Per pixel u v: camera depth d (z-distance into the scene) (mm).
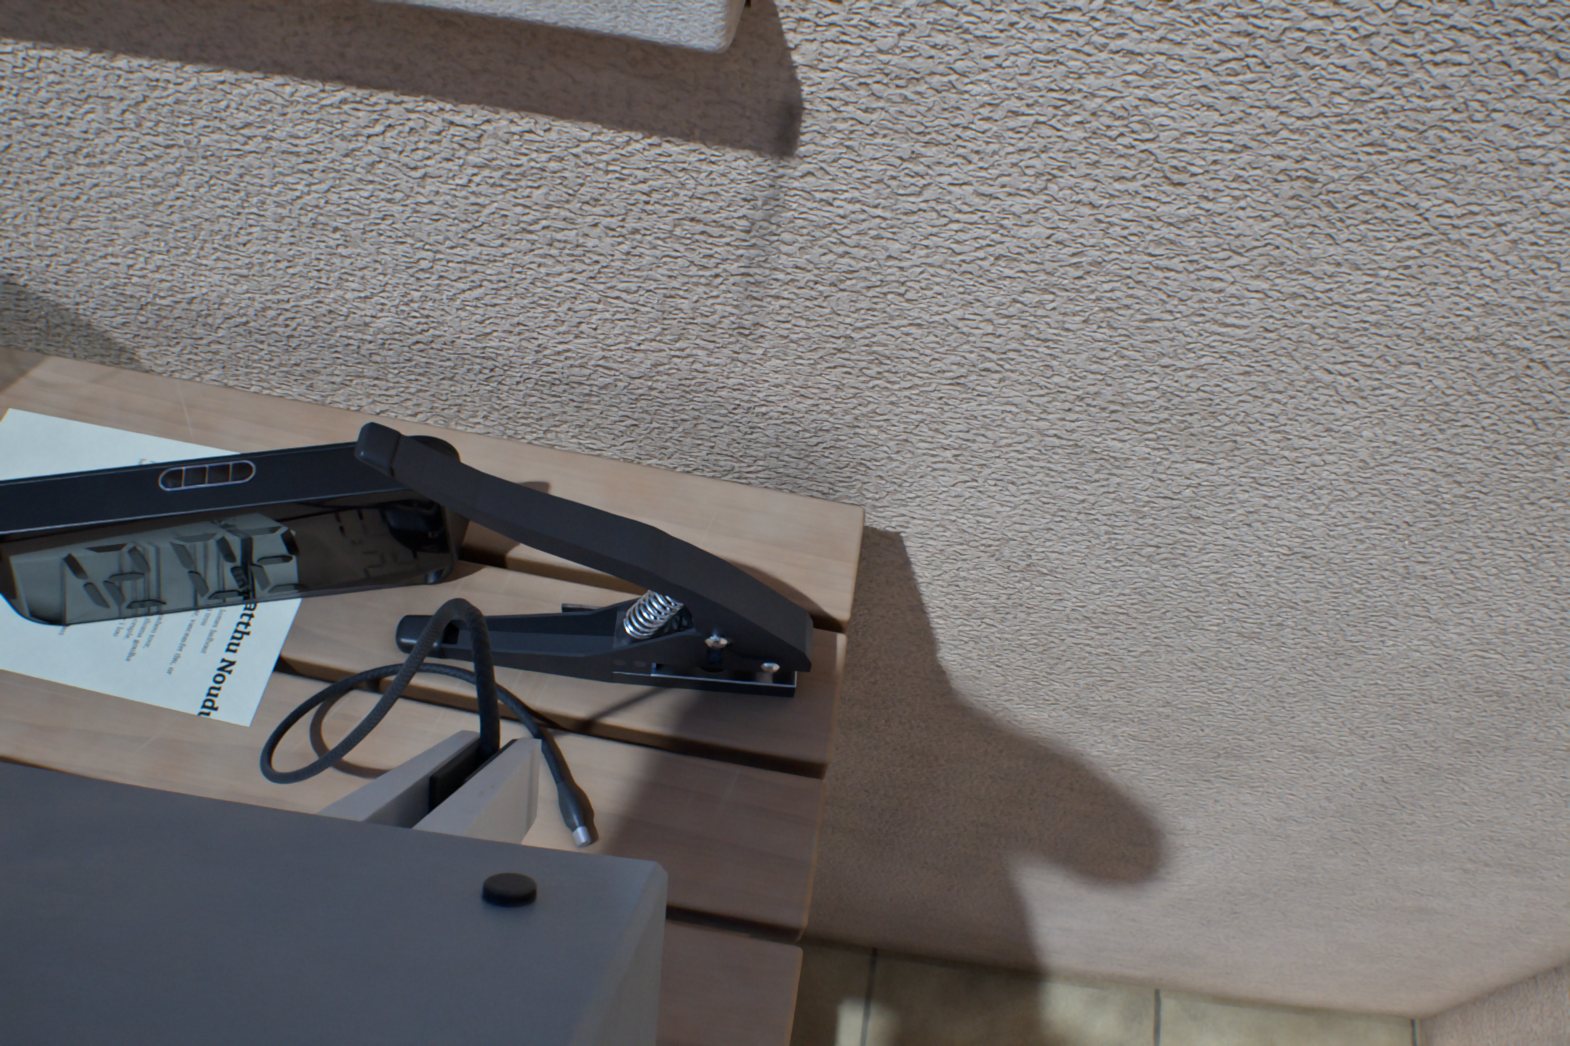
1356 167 393
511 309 516
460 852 139
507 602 493
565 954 115
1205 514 568
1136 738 774
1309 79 369
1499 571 570
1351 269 431
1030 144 409
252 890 120
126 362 585
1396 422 495
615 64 404
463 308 520
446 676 471
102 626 460
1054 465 554
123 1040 87
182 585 451
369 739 452
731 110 415
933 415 537
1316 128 383
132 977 97
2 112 451
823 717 484
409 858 135
